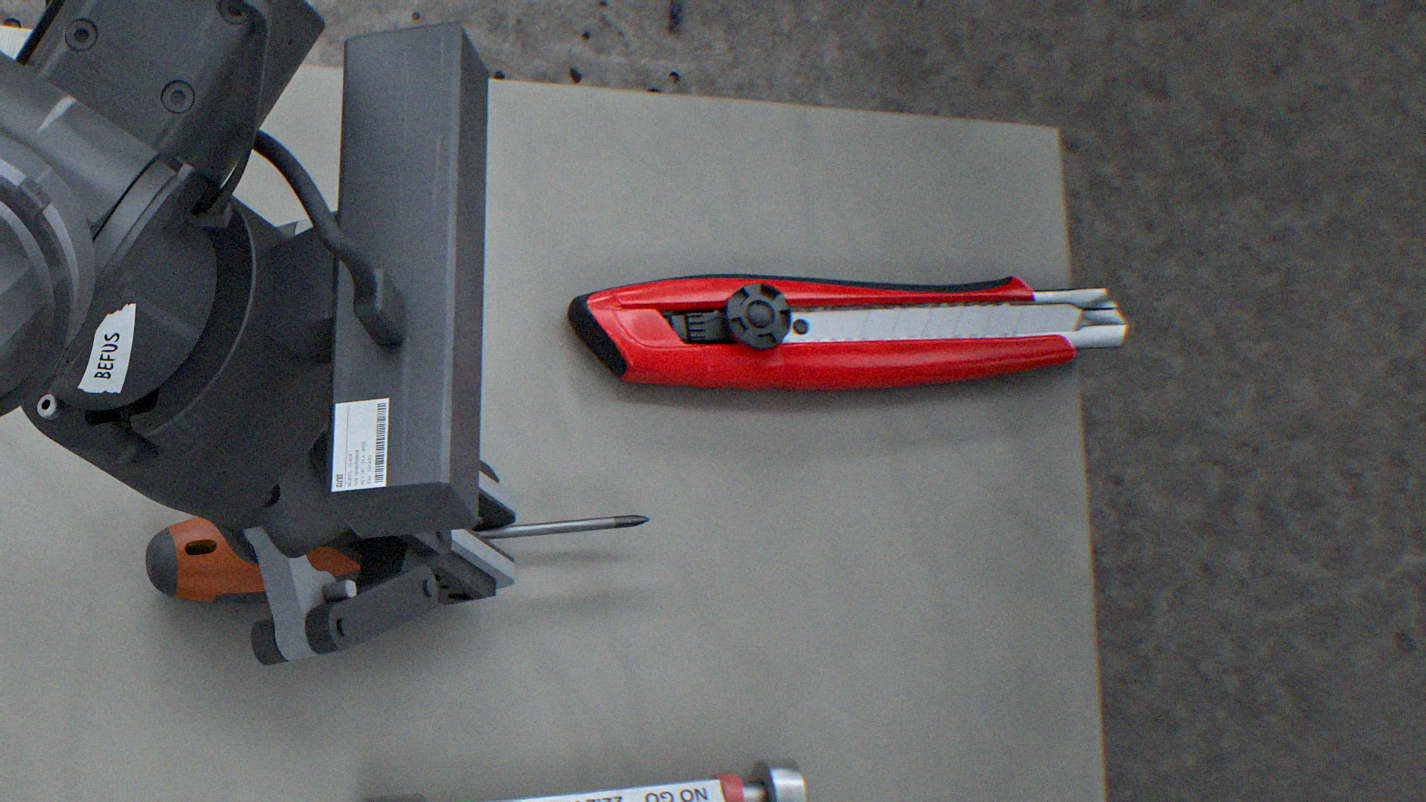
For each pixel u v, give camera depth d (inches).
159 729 37.87
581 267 40.05
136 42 30.53
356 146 32.61
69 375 32.45
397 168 32.34
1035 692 39.27
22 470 38.51
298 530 34.52
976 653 39.31
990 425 40.14
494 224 40.06
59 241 27.12
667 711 38.65
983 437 40.09
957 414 40.13
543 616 38.78
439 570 37.08
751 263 40.34
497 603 38.76
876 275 40.50
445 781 38.10
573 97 40.66
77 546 38.34
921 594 39.43
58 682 37.88
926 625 39.33
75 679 37.91
